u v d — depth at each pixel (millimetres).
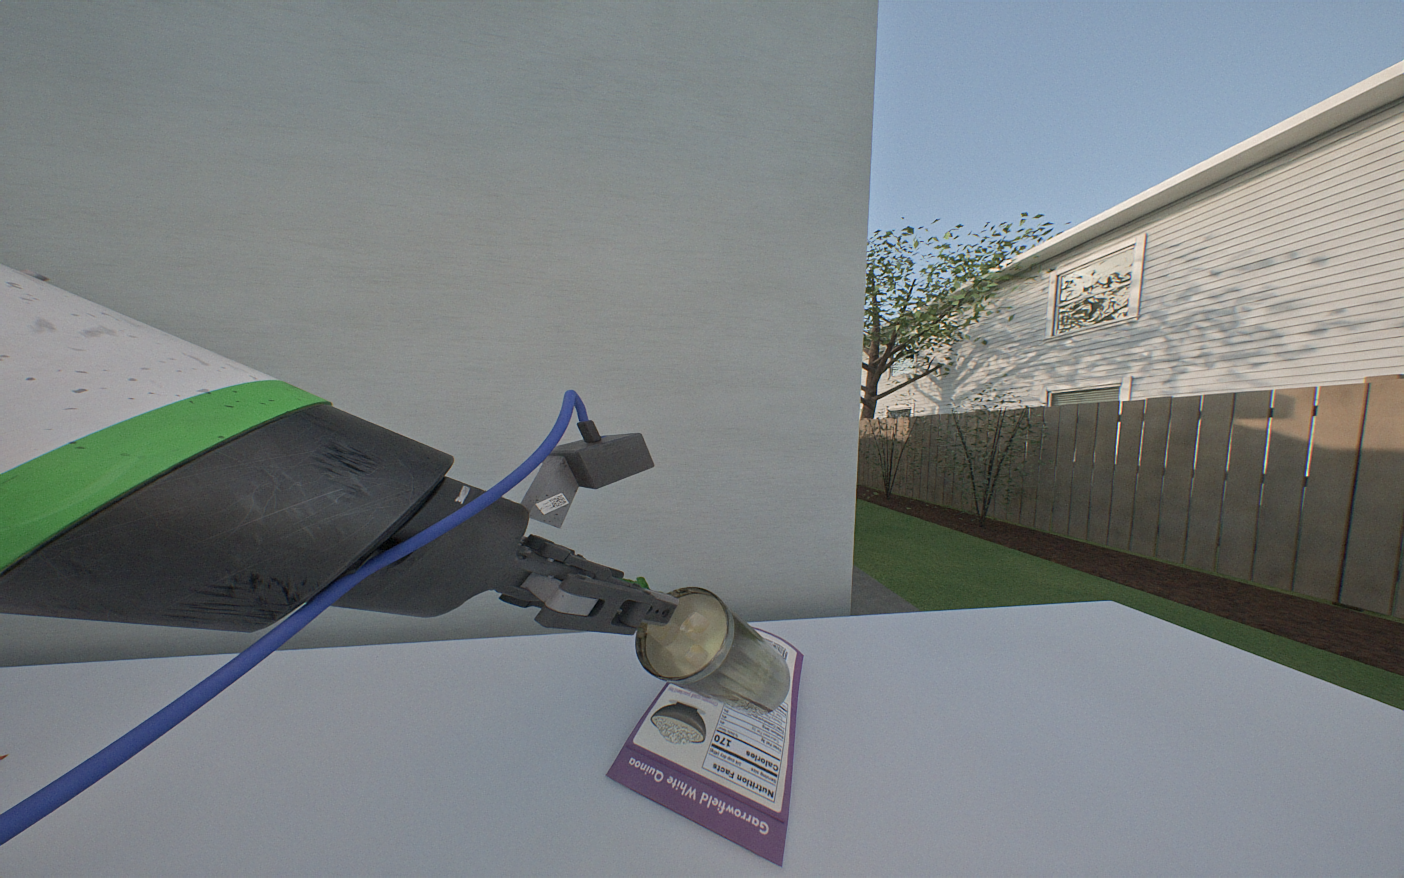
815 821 248
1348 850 233
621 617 166
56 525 73
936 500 4788
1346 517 1922
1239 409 2277
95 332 86
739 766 279
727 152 550
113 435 78
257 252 466
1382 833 244
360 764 287
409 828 241
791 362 591
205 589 89
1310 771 289
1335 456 1952
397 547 117
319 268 478
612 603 153
